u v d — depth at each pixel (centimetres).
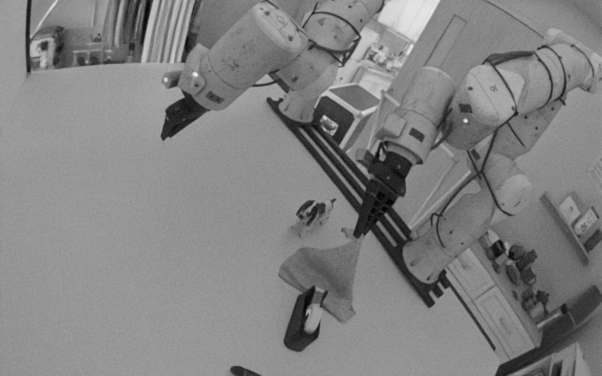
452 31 140.5
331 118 218.3
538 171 115.9
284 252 66.1
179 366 38.0
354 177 102.3
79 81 79.1
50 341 28.0
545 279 112.4
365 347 54.4
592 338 63.5
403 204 195.3
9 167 43.5
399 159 48.6
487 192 55.2
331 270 58.1
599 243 80.8
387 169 47.4
